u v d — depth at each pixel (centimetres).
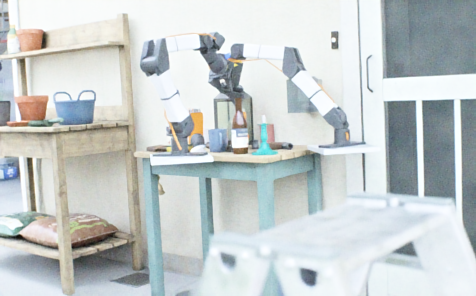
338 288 73.6
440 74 232.2
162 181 316.0
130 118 317.4
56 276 318.8
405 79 227.2
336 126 223.6
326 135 253.5
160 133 313.6
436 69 233.0
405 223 96.5
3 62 750.9
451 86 216.8
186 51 297.4
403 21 226.7
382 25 233.0
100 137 302.6
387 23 242.0
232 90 252.2
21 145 299.8
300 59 234.9
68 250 286.1
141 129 322.2
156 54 204.0
